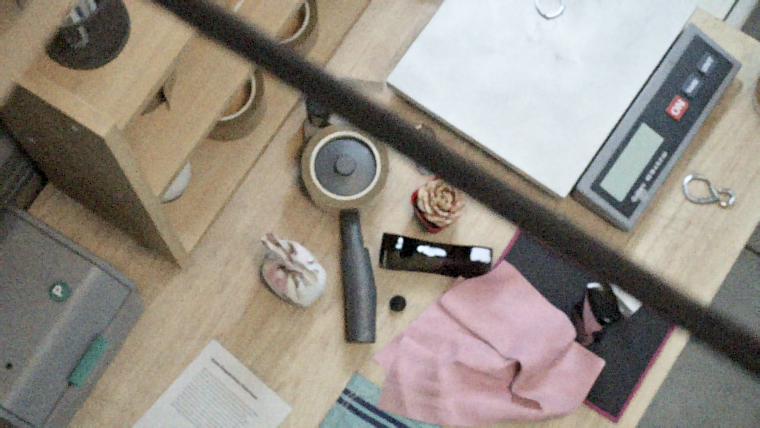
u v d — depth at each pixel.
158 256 1.678
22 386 1.490
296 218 1.690
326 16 1.741
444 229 1.687
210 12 0.097
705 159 1.711
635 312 1.656
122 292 1.552
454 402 1.628
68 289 1.509
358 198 1.639
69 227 1.687
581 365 1.638
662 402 2.532
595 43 1.686
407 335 1.649
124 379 1.638
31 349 1.496
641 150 1.666
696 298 0.094
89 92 1.234
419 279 1.670
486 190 0.095
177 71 1.463
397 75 1.675
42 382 1.505
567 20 1.694
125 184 1.346
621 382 1.634
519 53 1.682
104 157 1.278
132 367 1.642
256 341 1.650
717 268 1.674
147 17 1.253
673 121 1.680
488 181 0.094
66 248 1.523
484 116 1.661
